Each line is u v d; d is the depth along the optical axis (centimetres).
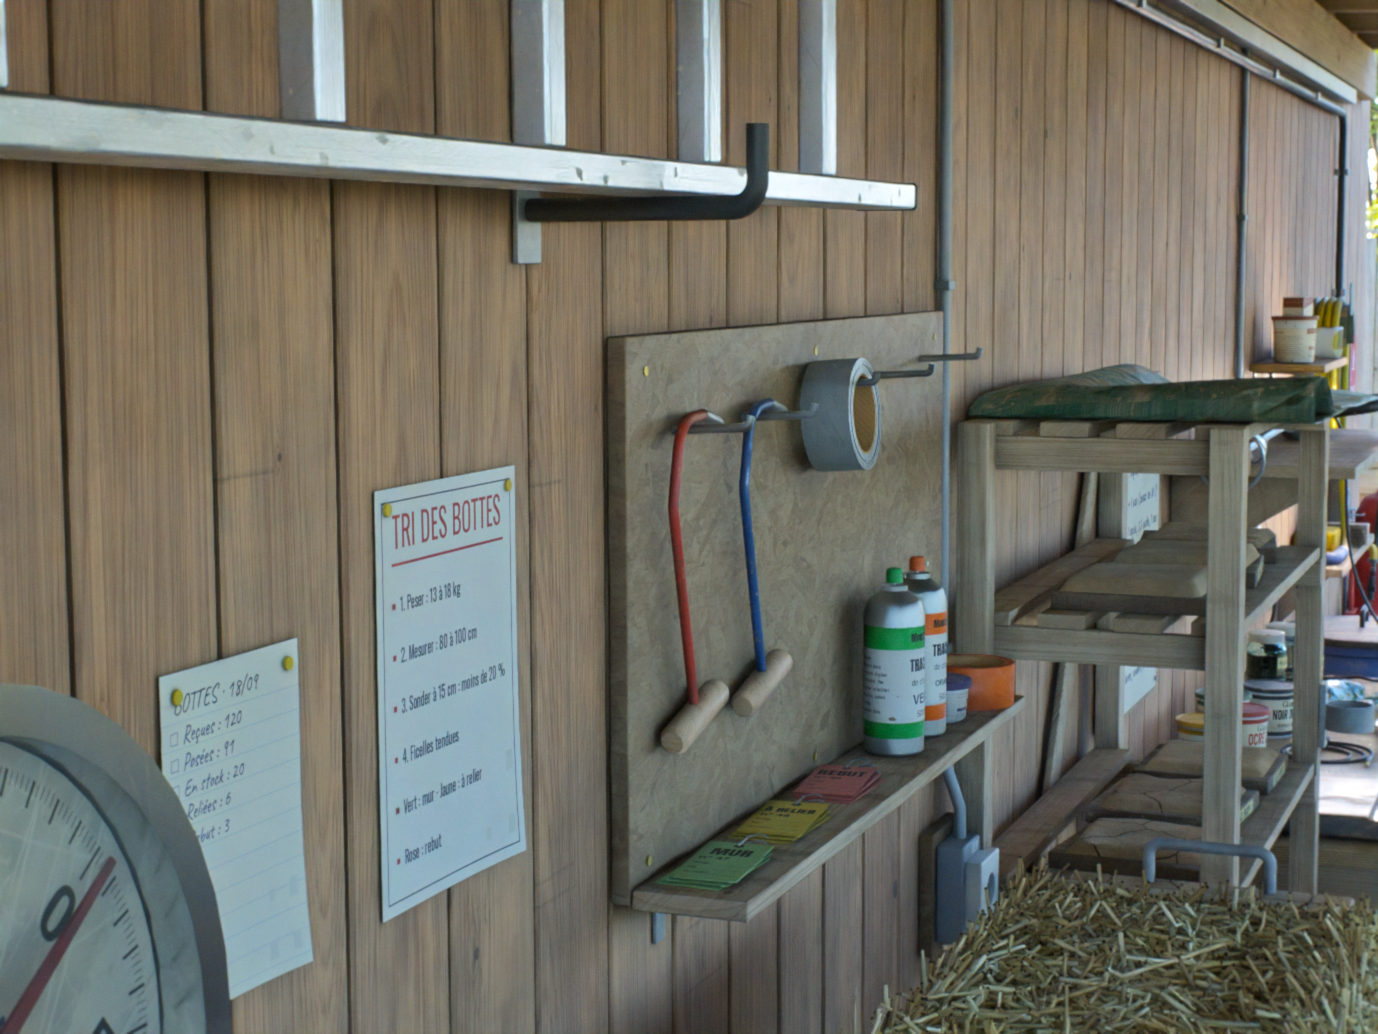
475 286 165.7
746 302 217.8
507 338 170.8
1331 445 462.5
